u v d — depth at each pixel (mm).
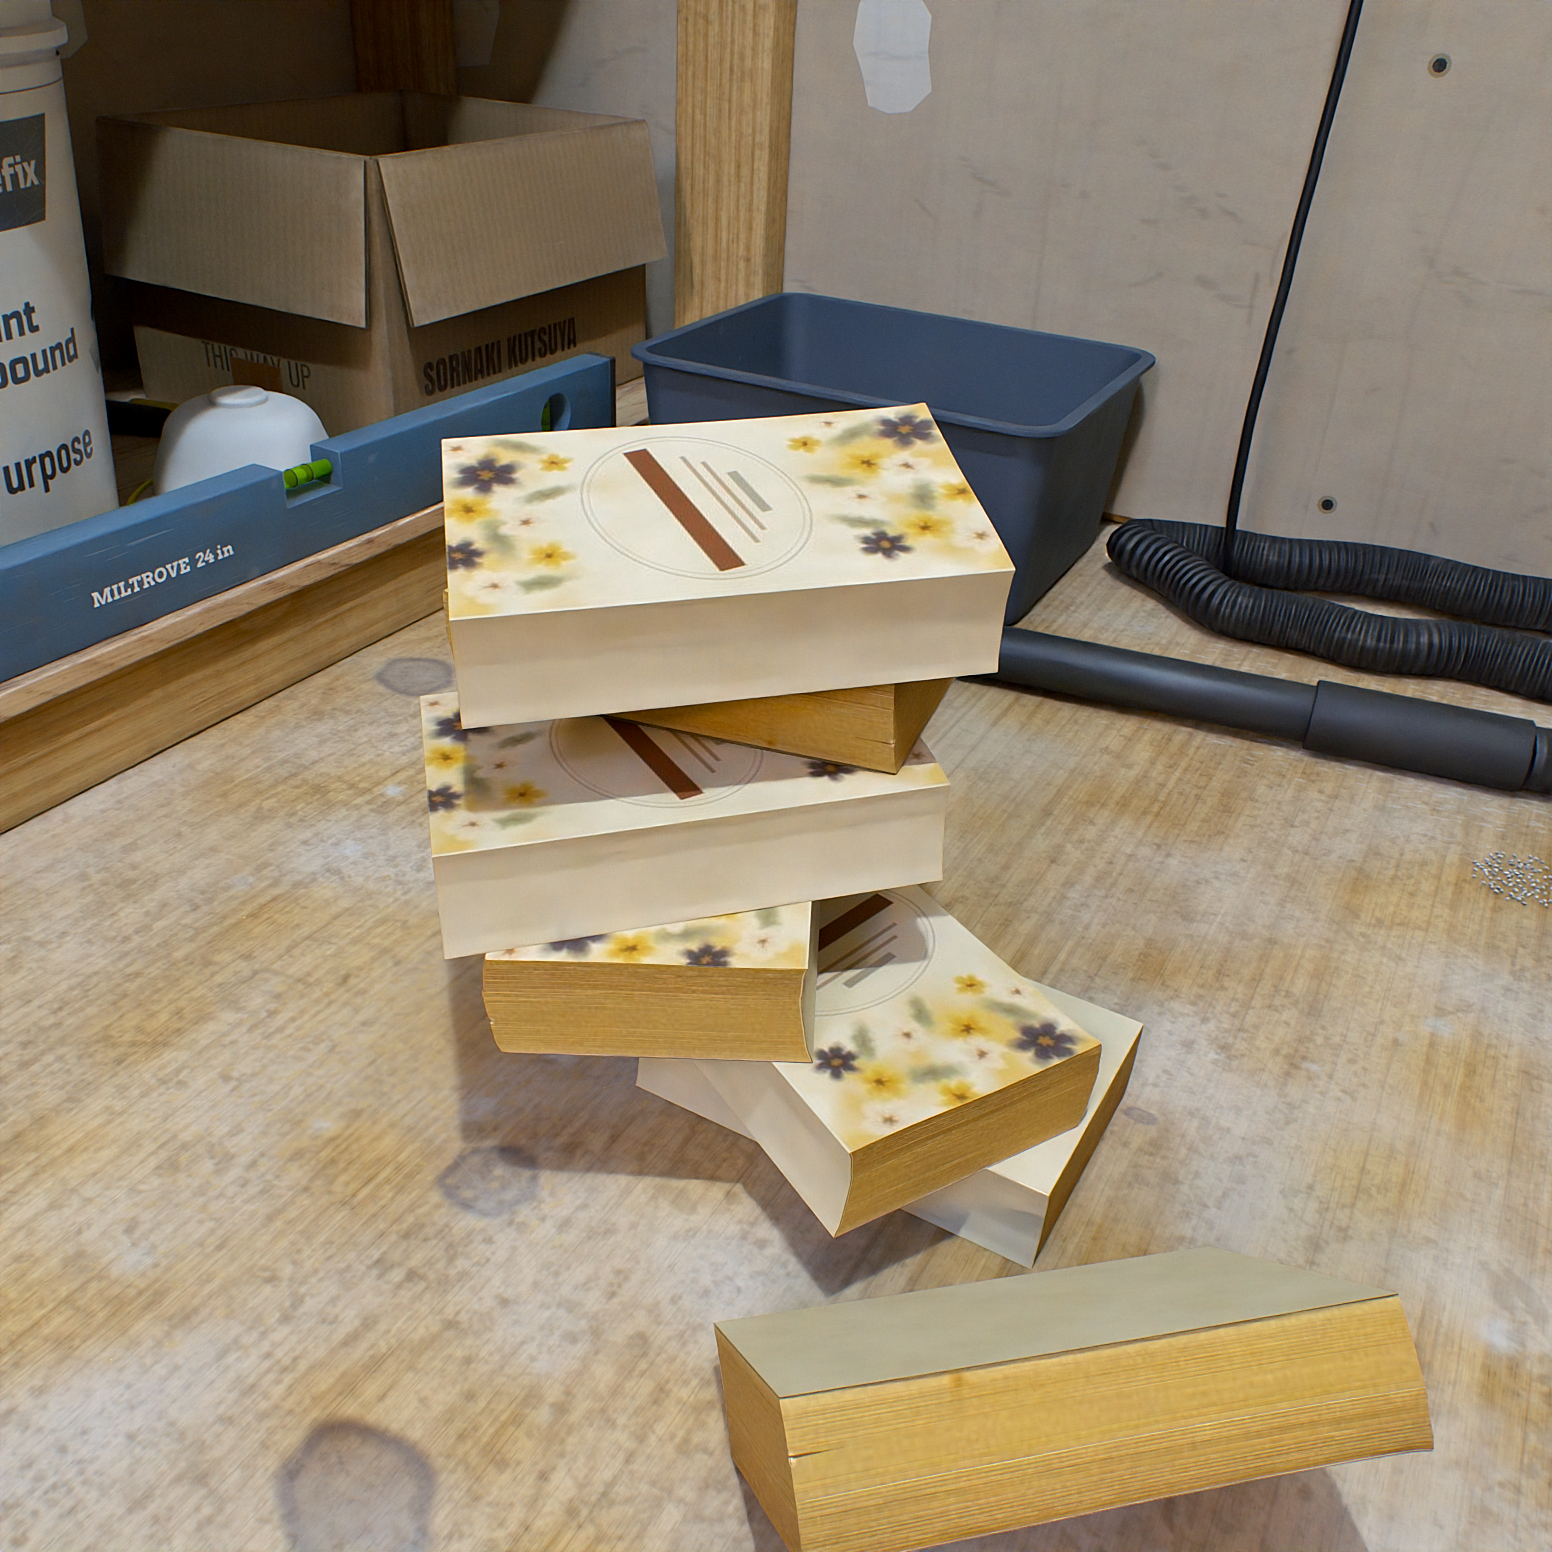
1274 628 978
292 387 1003
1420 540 1076
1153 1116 593
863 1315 445
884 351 1188
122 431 1025
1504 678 942
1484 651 943
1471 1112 605
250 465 822
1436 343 1014
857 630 456
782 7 1110
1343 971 684
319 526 854
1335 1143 585
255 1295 496
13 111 680
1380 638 950
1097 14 1028
